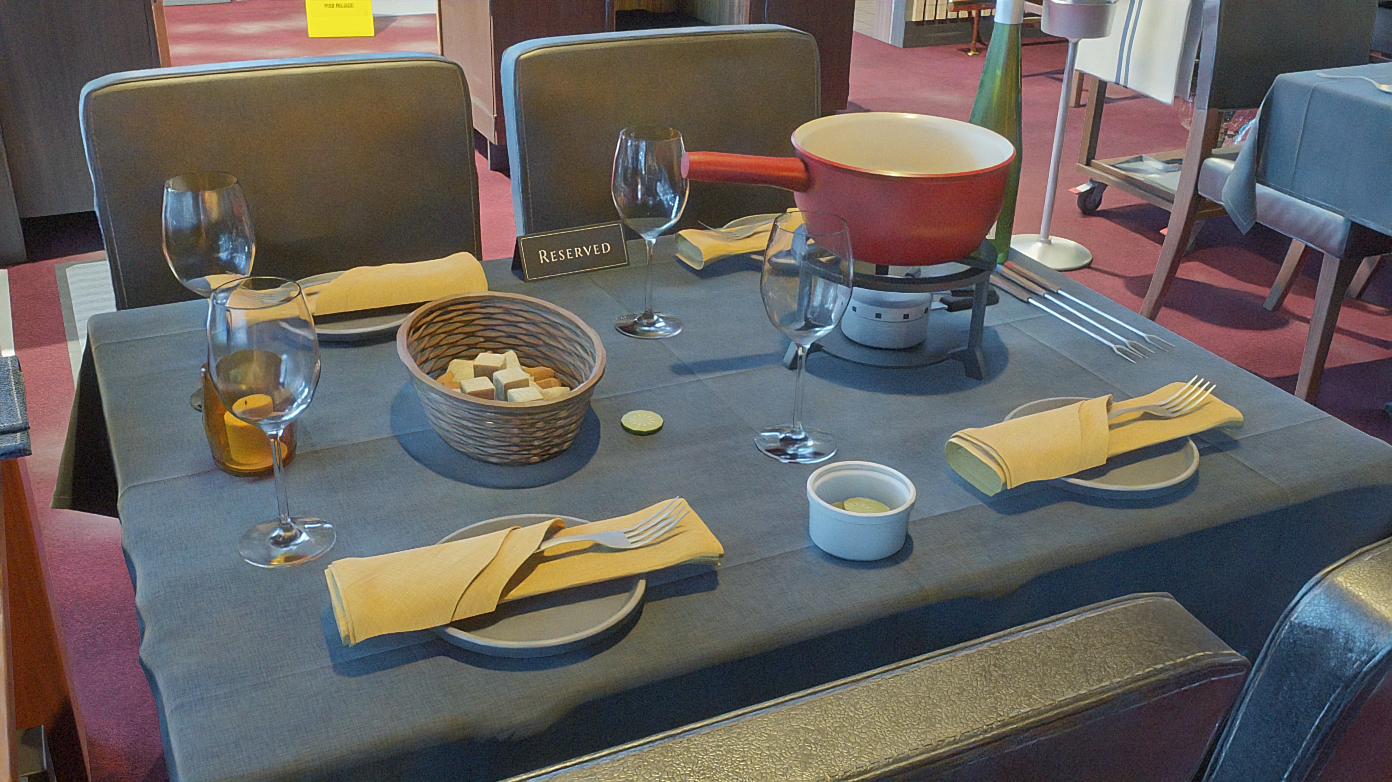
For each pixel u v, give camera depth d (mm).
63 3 3379
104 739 1929
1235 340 3302
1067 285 1554
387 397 1255
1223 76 2987
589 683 897
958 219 1223
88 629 2155
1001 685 617
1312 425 1257
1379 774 783
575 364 1241
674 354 1357
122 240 1586
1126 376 1340
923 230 1219
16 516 1608
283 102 1620
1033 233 3956
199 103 1582
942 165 1372
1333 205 2479
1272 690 752
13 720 846
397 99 1678
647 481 1131
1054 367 1354
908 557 1039
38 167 3510
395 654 916
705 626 954
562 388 1209
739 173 1232
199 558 1012
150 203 1585
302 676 892
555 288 1503
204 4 6587
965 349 1317
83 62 3454
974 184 1214
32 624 1673
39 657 1695
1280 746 755
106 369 1292
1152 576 1104
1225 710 683
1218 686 657
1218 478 1163
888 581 1010
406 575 924
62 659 1716
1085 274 3672
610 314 1443
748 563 1026
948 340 1359
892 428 1228
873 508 1058
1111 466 1152
